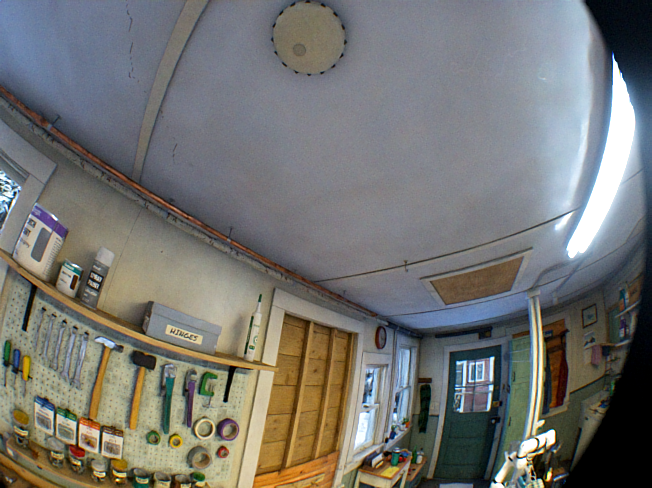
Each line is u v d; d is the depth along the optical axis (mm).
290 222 858
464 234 673
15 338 302
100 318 471
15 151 401
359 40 297
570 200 309
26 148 447
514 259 708
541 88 180
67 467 215
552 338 1141
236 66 383
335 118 450
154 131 563
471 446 1399
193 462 585
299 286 1274
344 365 1602
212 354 709
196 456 642
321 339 1494
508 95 247
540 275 775
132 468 445
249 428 865
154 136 581
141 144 605
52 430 264
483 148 378
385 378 1938
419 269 995
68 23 227
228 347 961
